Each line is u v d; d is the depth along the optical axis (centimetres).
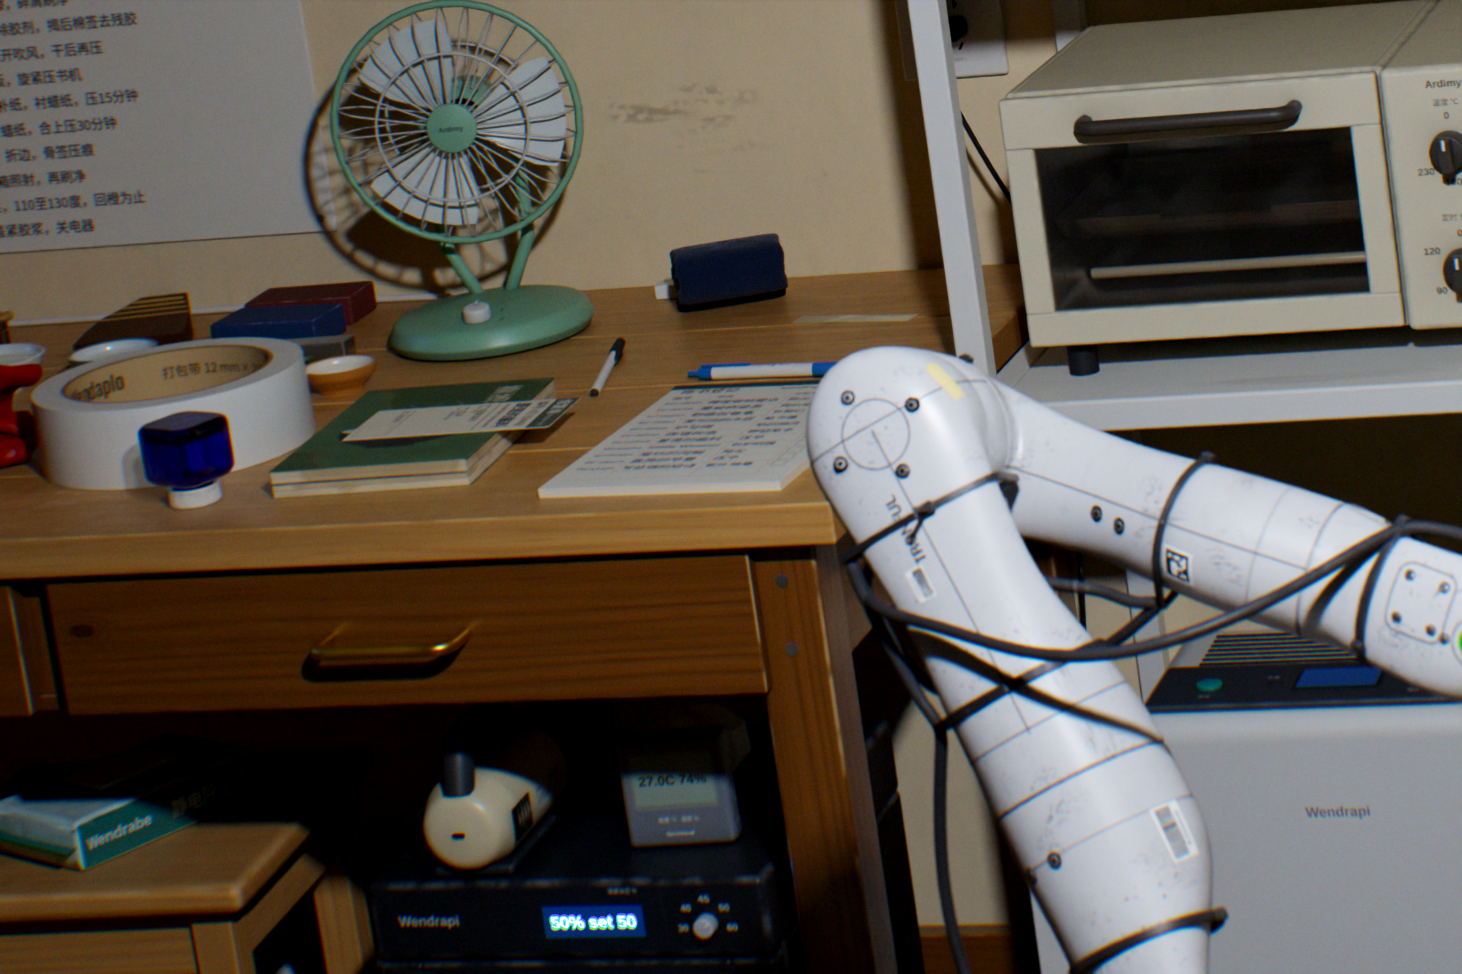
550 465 289.8
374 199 348.3
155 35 350.1
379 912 297.0
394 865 299.9
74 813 308.0
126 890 302.3
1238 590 201.4
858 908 279.7
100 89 352.5
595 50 340.4
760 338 319.3
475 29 342.8
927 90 291.0
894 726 345.3
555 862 296.4
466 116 324.2
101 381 311.3
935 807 207.2
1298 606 200.5
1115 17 328.2
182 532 284.9
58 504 296.3
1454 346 294.3
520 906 293.9
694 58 338.3
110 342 336.3
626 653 279.2
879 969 281.3
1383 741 293.2
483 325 324.3
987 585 202.9
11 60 354.1
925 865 347.0
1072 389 296.1
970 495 204.0
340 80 326.5
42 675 294.0
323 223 349.4
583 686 280.5
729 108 338.3
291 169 349.2
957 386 206.3
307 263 351.1
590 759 317.6
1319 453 330.9
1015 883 345.2
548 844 300.2
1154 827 199.3
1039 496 210.2
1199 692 300.2
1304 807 295.7
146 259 355.0
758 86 337.3
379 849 360.4
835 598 278.9
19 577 289.0
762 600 277.1
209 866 304.6
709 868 291.4
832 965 281.1
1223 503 202.4
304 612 285.0
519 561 280.0
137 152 352.7
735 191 339.6
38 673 294.0
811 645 276.8
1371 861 295.2
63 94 353.5
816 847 279.7
